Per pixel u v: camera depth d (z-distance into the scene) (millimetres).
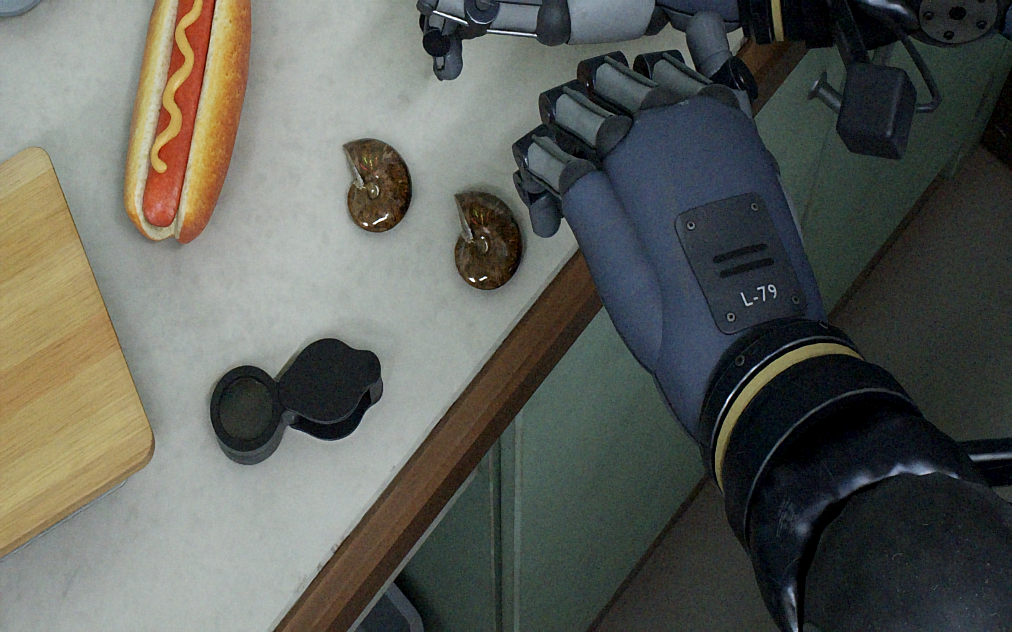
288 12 994
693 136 639
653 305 618
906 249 1810
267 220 947
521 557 1266
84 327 874
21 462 852
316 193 948
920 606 506
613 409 1237
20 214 905
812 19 796
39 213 903
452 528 1342
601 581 1556
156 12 964
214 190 926
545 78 950
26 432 858
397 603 1590
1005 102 1769
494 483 1183
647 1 813
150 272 947
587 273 903
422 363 901
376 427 892
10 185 912
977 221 1809
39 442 855
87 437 851
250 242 944
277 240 941
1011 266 1785
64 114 995
